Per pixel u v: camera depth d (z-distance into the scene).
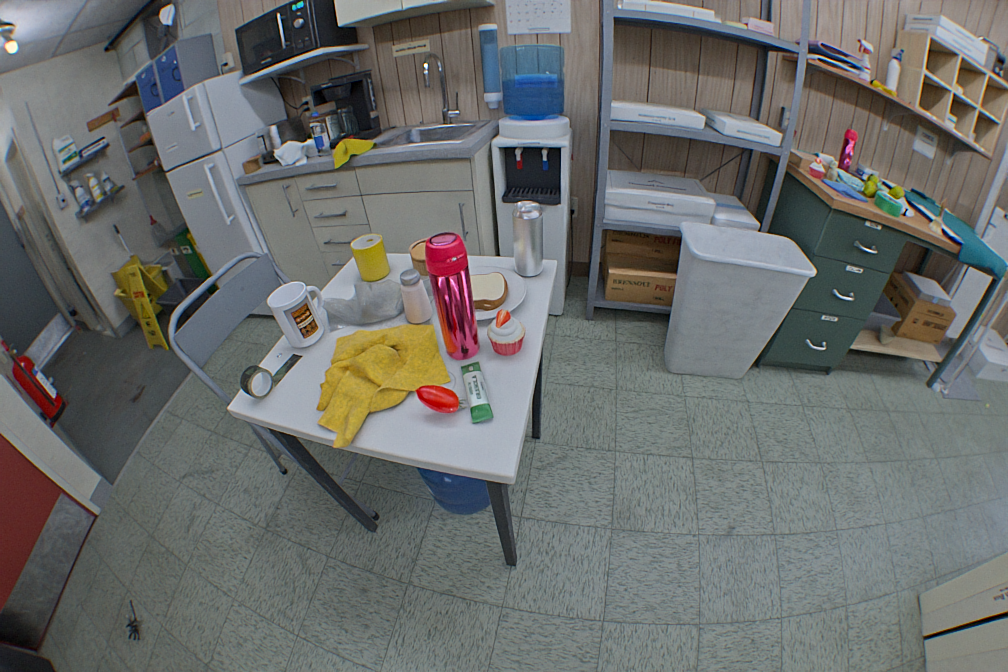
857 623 0.645
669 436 1.329
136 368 1.796
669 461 1.251
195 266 2.176
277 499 1.195
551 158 1.429
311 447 1.373
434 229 1.500
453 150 1.205
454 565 1.035
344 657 0.800
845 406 1.309
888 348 1.284
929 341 1.265
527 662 0.806
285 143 1.469
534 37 1.303
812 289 1.176
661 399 1.462
